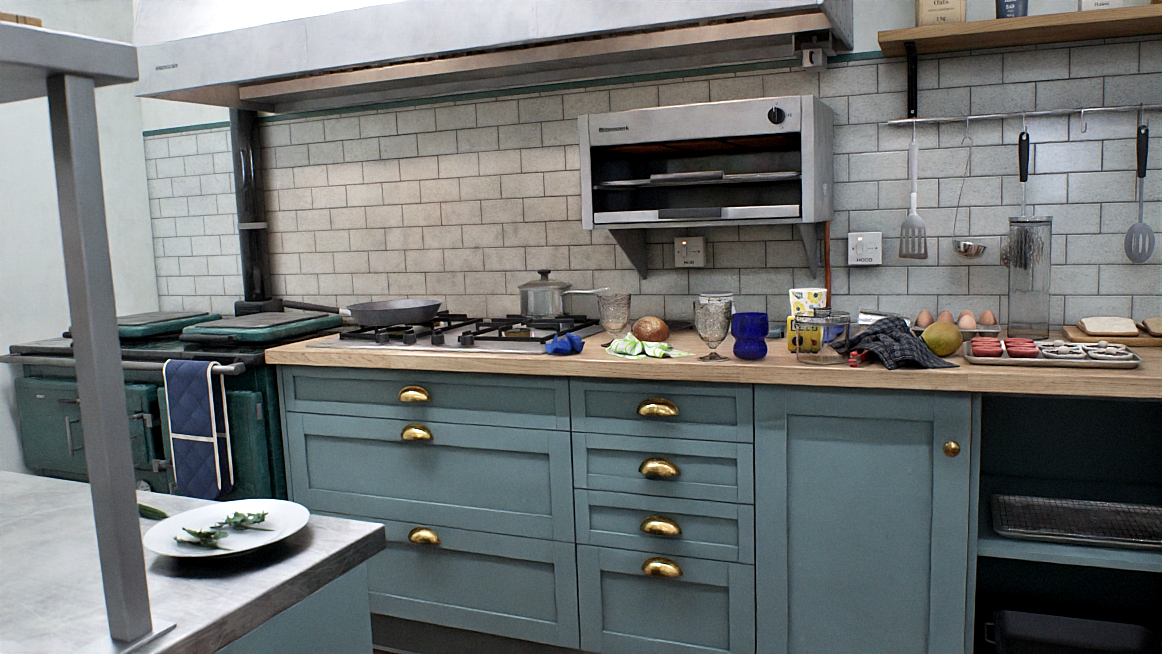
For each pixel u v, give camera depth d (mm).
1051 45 2099
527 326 2363
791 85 2360
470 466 2250
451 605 2333
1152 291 2083
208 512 982
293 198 3091
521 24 2015
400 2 2135
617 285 2642
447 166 2822
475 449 2236
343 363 2309
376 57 2184
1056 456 2209
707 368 1910
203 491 2448
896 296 2325
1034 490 2136
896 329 1972
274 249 3157
